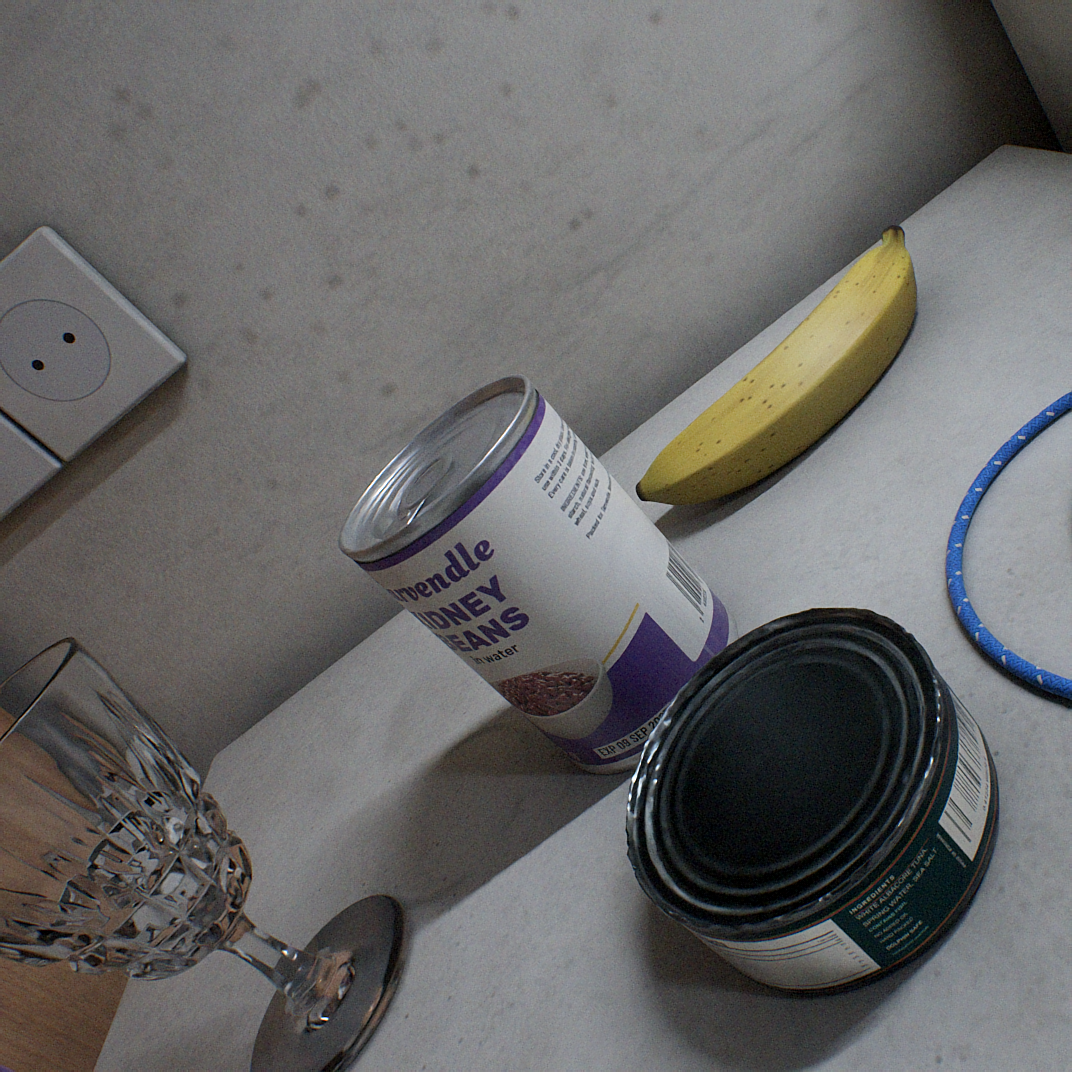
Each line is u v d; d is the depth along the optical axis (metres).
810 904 0.181
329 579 0.532
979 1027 0.179
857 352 0.361
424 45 0.432
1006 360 0.333
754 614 0.317
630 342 0.505
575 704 0.283
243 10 0.415
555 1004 0.248
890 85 0.474
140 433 0.481
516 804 0.323
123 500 0.494
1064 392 0.300
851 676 0.224
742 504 0.375
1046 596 0.245
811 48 0.460
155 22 0.411
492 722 0.373
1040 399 0.305
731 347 0.516
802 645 0.242
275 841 0.415
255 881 0.400
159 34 0.413
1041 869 0.193
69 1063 0.413
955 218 0.444
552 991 0.252
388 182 0.453
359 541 0.280
